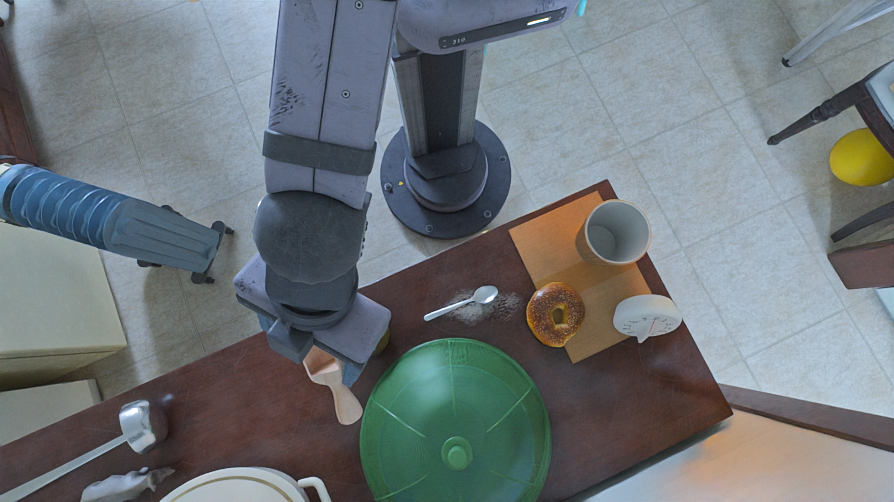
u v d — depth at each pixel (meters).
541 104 1.811
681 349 0.797
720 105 1.816
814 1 1.908
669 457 0.769
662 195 1.744
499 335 0.799
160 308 1.649
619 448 0.766
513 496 0.680
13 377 1.357
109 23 1.862
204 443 0.762
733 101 1.820
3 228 1.291
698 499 0.622
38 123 1.779
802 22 1.889
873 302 1.674
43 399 1.363
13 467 0.753
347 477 0.754
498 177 1.704
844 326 1.657
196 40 1.851
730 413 0.778
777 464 0.619
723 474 0.652
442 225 1.667
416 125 1.363
